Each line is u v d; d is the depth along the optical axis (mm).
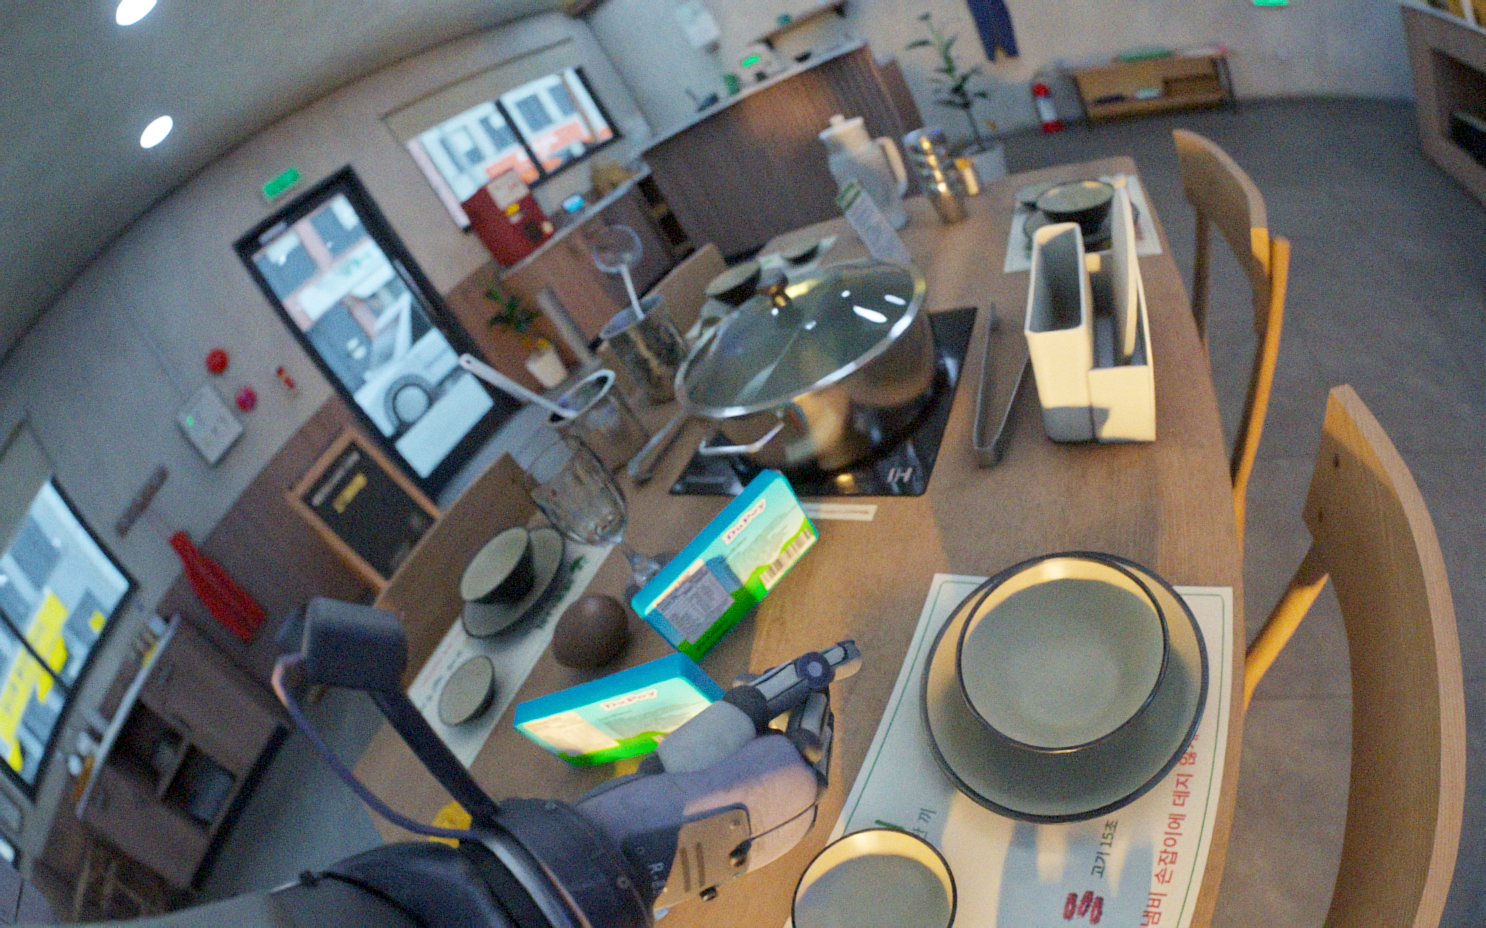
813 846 278
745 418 494
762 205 3511
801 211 3414
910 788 280
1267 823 489
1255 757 581
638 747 380
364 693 2089
